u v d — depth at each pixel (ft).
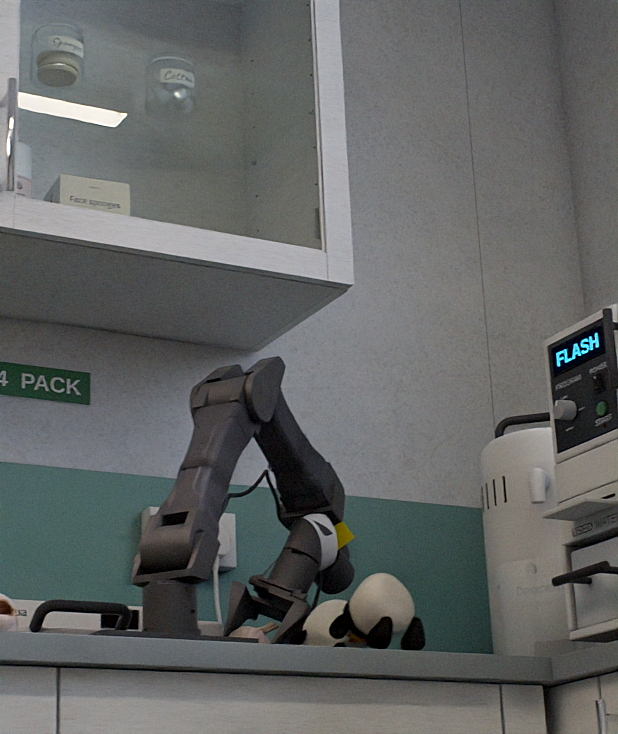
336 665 6.250
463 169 10.174
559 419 6.859
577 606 6.727
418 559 9.109
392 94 10.083
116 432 8.468
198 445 6.667
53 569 8.058
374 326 9.473
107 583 8.173
